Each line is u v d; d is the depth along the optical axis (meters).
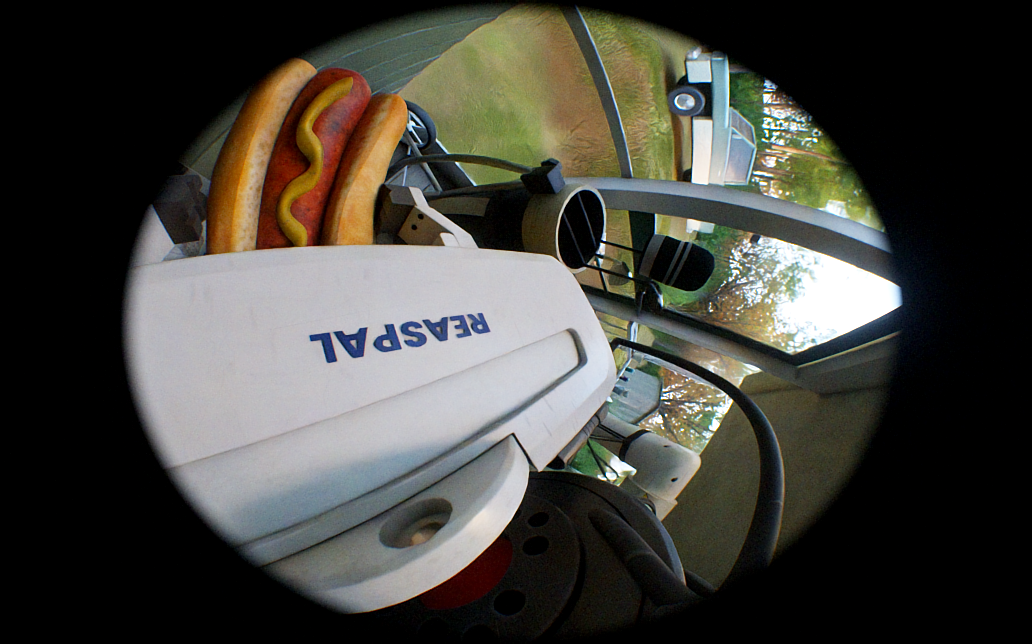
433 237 0.076
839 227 0.200
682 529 0.986
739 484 0.879
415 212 0.070
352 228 0.062
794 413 0.817
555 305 0.077
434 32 0.147
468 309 0.052
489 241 0.537
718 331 1.065
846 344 0.419
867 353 0.318
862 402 0.353
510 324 0.059
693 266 0.402
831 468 0.339
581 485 0.056
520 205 0.427
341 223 0.057
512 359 0.057
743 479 0.881
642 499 0.211
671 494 0.280
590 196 0.450
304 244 0.051
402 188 0.068
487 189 0.455
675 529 1.057
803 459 0.532
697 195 0.411
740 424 1.423
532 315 0.066
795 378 0.757
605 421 0.514
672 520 1.209
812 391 0.706
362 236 0.068
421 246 0.052
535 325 0.065
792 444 0.680
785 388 1.027
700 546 0.676
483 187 0.458
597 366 0.077
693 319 1.154
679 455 0.318
